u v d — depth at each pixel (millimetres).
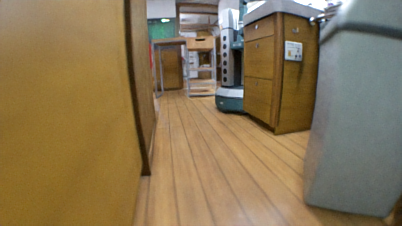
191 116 1610
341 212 411
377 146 306
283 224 430
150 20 2968
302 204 494
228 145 994
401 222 223
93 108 271
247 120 1429
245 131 1192
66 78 184
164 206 546
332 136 383
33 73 119
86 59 244
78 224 162
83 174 207
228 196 585
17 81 97
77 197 178
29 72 113
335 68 351
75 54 206
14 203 77
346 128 354
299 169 697
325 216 418
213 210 523
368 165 330
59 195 142
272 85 1015
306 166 614
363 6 237
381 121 288
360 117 324
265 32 986
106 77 345
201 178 702
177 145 1021
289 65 938
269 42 966
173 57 3299
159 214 509
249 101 1360
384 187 302
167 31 3111
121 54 478
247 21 1161
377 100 285
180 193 613
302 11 823
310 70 983
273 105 1028
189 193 612
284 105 1022
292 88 995
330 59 403
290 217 451
